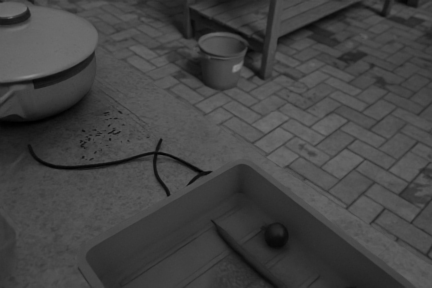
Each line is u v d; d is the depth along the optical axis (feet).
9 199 1.726
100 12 10.284
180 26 9.970
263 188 1.692
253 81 8.242
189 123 2.192
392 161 6.598
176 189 1.817
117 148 2.005
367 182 6.193
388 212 5.767
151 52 8.909
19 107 1.904
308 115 7.440
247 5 9.132
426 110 7.763
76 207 1.711
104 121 2.162
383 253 1.625
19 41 1.912
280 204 1.644
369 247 1.643
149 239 1.542
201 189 1.631
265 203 1.707
